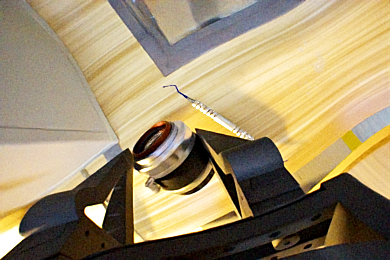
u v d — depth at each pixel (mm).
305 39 227
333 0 225
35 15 248
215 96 235
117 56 248
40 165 149
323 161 720
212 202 231
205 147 119
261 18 226
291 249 62
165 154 111
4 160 116
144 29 222
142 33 237
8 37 171
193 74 238
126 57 247
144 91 242
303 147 224
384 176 239
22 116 120
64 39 258
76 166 215
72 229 62
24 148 113
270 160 69
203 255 50
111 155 237
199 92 236
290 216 51
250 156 70
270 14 226
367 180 241
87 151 194
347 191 52
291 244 59
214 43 231
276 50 230
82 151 184
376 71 217
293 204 55
